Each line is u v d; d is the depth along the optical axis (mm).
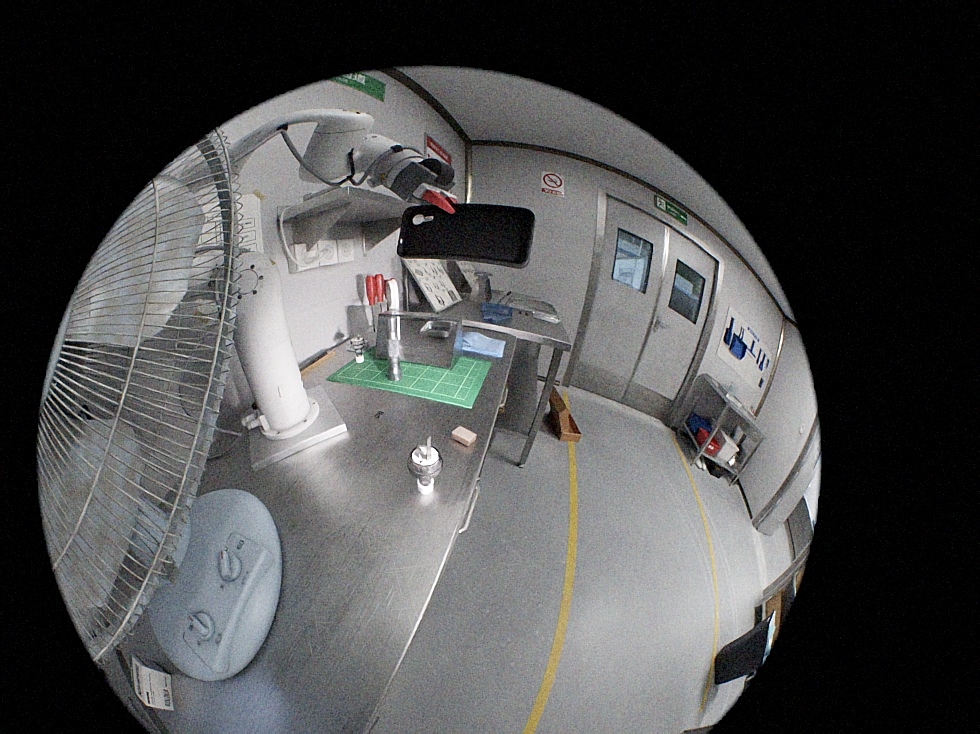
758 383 691
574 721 447
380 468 360
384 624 212
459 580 979
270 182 223
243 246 302
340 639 196
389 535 285
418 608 225
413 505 316
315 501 316
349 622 210
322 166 127
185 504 138
